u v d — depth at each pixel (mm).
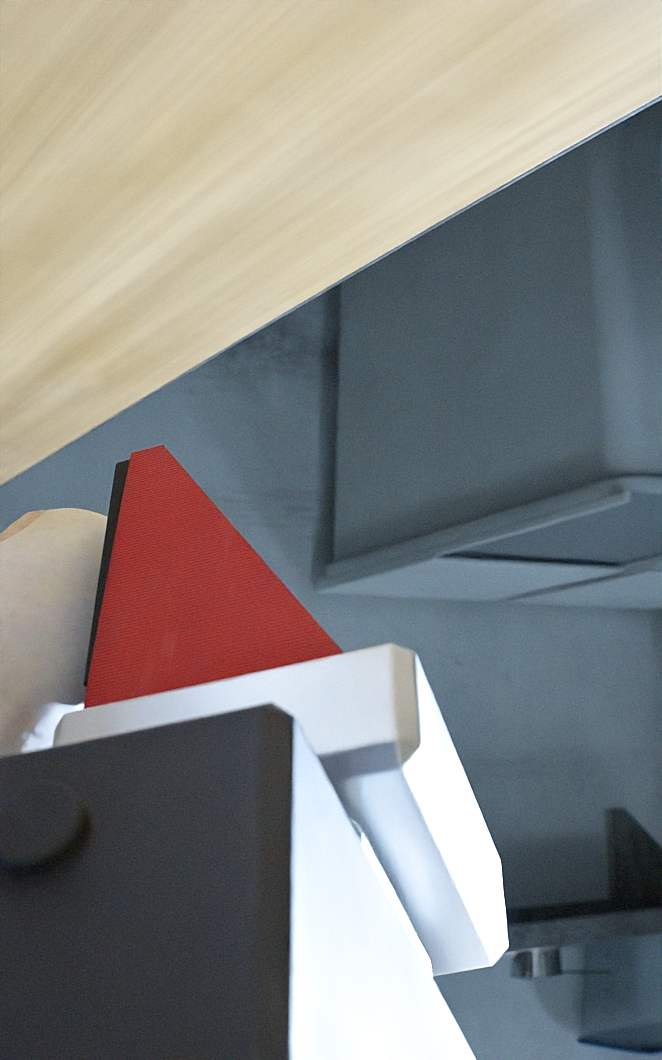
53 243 227
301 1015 75
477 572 2099
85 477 2133
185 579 129
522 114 187
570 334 1768
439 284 2050
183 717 110
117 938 79
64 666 140
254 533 2259
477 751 2399
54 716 139
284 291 253
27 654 139
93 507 2131
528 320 1850
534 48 169
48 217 217
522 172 205
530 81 177
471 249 1985
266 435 2300
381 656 109
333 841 91
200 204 214
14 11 157
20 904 82
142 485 142
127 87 176
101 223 220
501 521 1839
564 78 177
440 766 109
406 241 234
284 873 80
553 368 1793
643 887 2431
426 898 114
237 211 217
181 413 2231
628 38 166
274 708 88
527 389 1838
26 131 187
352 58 171
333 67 173
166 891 80
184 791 85
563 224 1801
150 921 79
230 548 130
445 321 2027
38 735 138
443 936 118
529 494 1812
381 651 109
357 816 106
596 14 161
